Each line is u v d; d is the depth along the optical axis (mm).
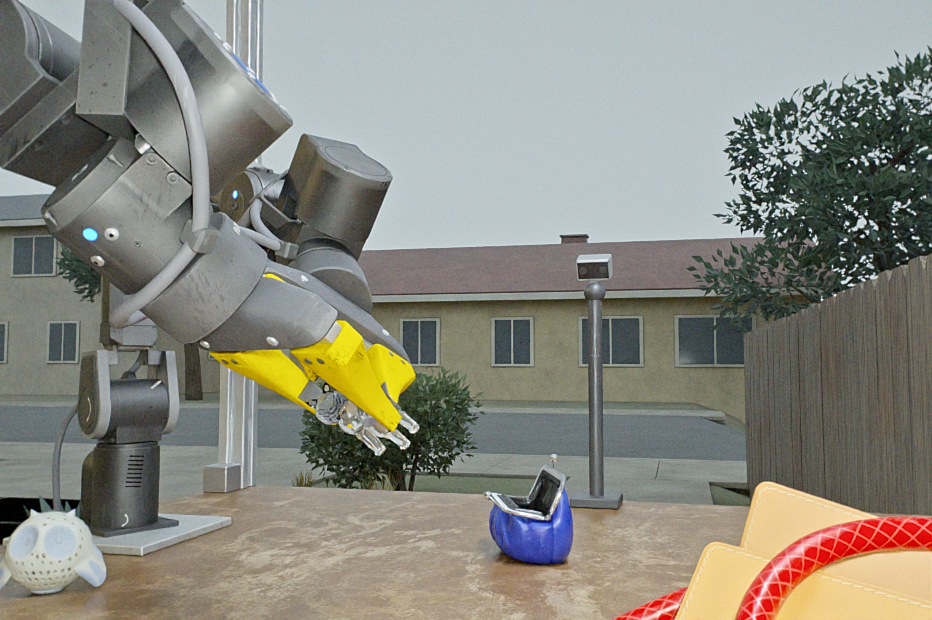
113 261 384
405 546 826
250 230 599
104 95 373
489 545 830
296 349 423
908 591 412
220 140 375
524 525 745
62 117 385
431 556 784
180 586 682
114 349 876
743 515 998
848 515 431
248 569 736
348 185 602
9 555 651
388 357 573
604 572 725
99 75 374
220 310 403
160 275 383
